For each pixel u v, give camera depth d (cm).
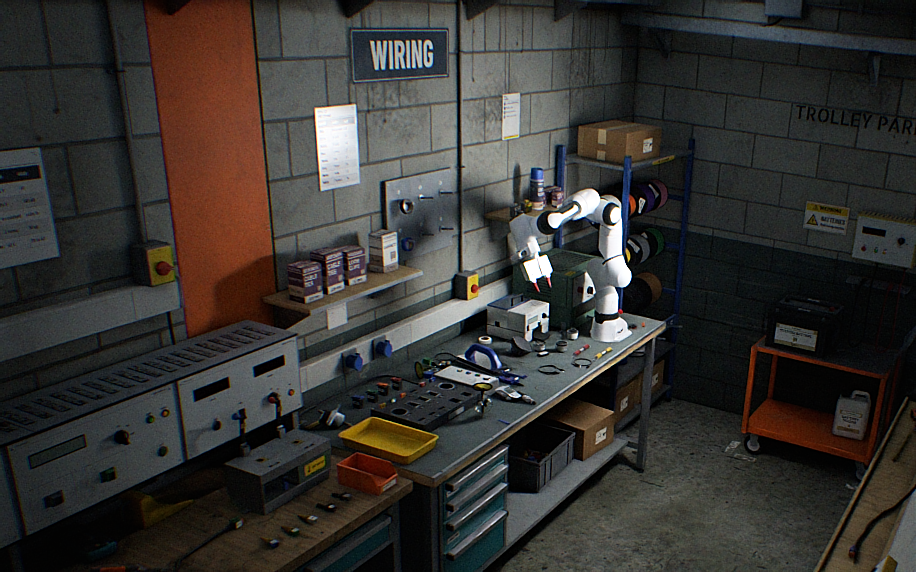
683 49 539.6
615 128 493.4
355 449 333.6
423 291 412.6
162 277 279.0
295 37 314.0
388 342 382.2
